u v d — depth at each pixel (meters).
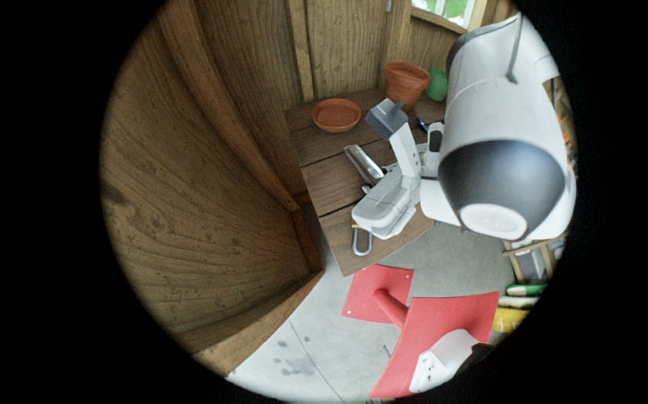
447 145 0.071
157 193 0.119
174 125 0.184
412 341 0.162
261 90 0.464
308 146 0.388
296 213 1.117
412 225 0.271
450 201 0.074
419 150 0.264
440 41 0.510
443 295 0.718
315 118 0.423
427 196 0.157
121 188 0.052
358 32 0.413
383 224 0.182
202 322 0.080
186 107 0.228
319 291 0.826
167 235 0.113
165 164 0.150
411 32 0.451
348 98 0.513
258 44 0.330
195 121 0.265
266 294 0.293
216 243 0.225
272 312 0.167
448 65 0.101
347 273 0.227
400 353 0.146
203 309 0.100
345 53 0.473
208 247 0.196
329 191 0.318
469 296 0.198
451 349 0.098
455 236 0.980
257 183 0.644
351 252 0.249
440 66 0.662
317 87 0.556
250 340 0.083
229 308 0.151
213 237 0.225
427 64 0.628
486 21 0.372
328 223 0.280
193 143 0.248
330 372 0.405
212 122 0.347
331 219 0.285
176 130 0.190
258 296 0.257
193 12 0.109
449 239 0.974
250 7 0.223
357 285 0.840
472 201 0.055
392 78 0.376
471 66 0.062
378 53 0.512
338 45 0.437
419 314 0.203
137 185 0.082
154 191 0.113
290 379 0.322
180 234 0.141
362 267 0.232
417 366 0.107
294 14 0.249
